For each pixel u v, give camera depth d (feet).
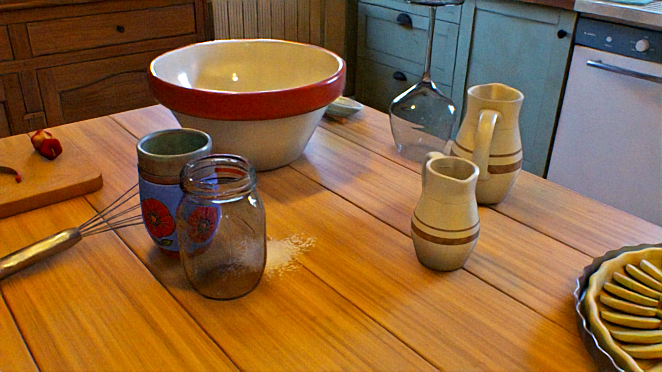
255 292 1.922
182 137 2.067
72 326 1.755
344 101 3.486
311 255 2.120
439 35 9.209
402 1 9.608
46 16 6.349
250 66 3.129
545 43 7.839
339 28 11.008
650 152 7.156
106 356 1.648
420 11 9.338
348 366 1.636
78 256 2.081
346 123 3.289
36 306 1.832
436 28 9.184
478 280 2.006
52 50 6.519
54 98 6.727
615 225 2.354
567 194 2.585
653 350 1.578
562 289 1.970
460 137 2.429
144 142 1.979
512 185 2.472
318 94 2.467
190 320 1.792
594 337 1.635
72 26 6.561
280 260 2.084
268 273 2.017
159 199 1.909
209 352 1.672
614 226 2.347
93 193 2.499
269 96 2.342
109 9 6.752
